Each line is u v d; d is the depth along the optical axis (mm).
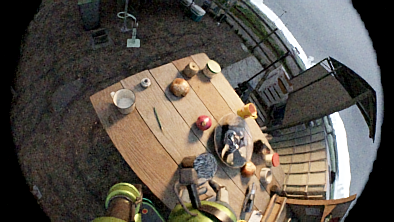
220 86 757
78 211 465
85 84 964
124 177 872
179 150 477
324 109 1045
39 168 373
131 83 480
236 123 659
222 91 748
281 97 2008
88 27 1093
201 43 2239
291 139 1206
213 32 2750
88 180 679
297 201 541
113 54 1253
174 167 438
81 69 969
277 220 507
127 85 468
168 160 439
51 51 743
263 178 608
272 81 2105
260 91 2301
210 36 2565
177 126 515
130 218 108
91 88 993
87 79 991
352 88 998
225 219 83
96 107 370
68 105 799
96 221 58
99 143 873
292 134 1283
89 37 1118
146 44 1570
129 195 171
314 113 1180
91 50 1101
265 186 632
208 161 352
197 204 106
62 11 870
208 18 3066
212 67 677
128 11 1656
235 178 550
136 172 362
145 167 386
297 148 1023
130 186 209
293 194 663
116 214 95
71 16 991
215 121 628
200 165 334
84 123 852
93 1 791
